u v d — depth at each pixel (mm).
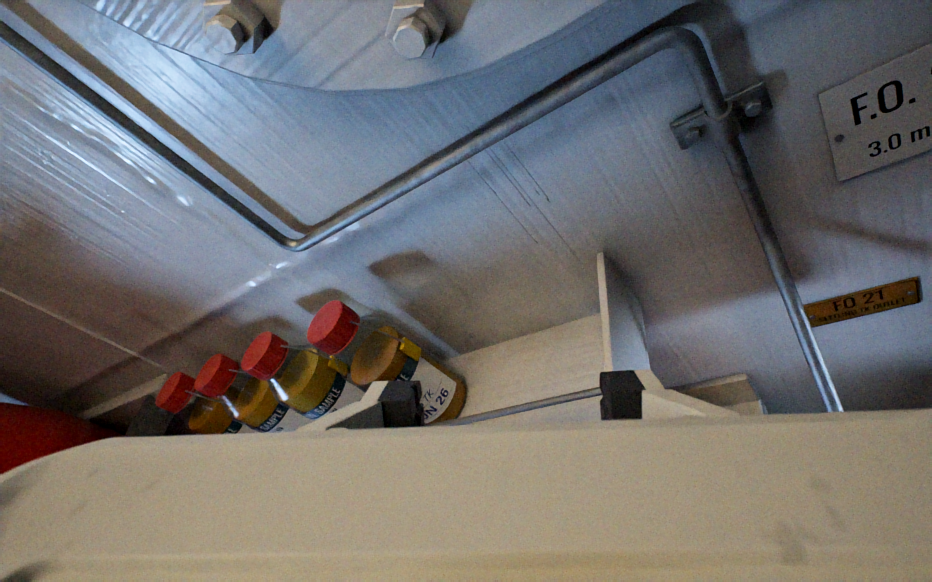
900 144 285
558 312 447
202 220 404
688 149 305
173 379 547
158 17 248
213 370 490
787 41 251
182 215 402
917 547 64
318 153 338
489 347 501
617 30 256
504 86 287
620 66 254
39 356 638
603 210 350
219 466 95
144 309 521
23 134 354
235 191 374
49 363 652
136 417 624
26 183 393
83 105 329
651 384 136
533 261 398
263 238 413
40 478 94
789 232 347
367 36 244
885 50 250
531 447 93
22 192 401
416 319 480
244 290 474
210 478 91
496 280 422
